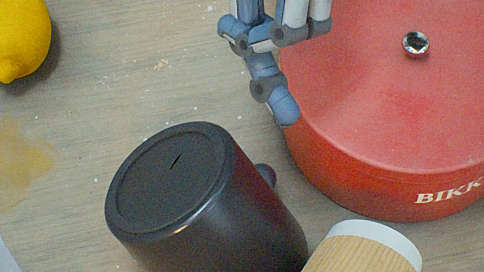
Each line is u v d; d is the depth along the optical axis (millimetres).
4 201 711
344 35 674
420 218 683
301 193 707
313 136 644
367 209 682
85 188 715
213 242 593
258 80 585
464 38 669
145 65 773
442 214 685
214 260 601
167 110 750
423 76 652
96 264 681
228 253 602
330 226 692
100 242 691
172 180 613
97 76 769
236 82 762
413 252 612
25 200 711
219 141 612
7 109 755
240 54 575
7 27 716
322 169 674
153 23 796
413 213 675
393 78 652
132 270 678
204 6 804
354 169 641
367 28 676
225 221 592
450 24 676
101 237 693
